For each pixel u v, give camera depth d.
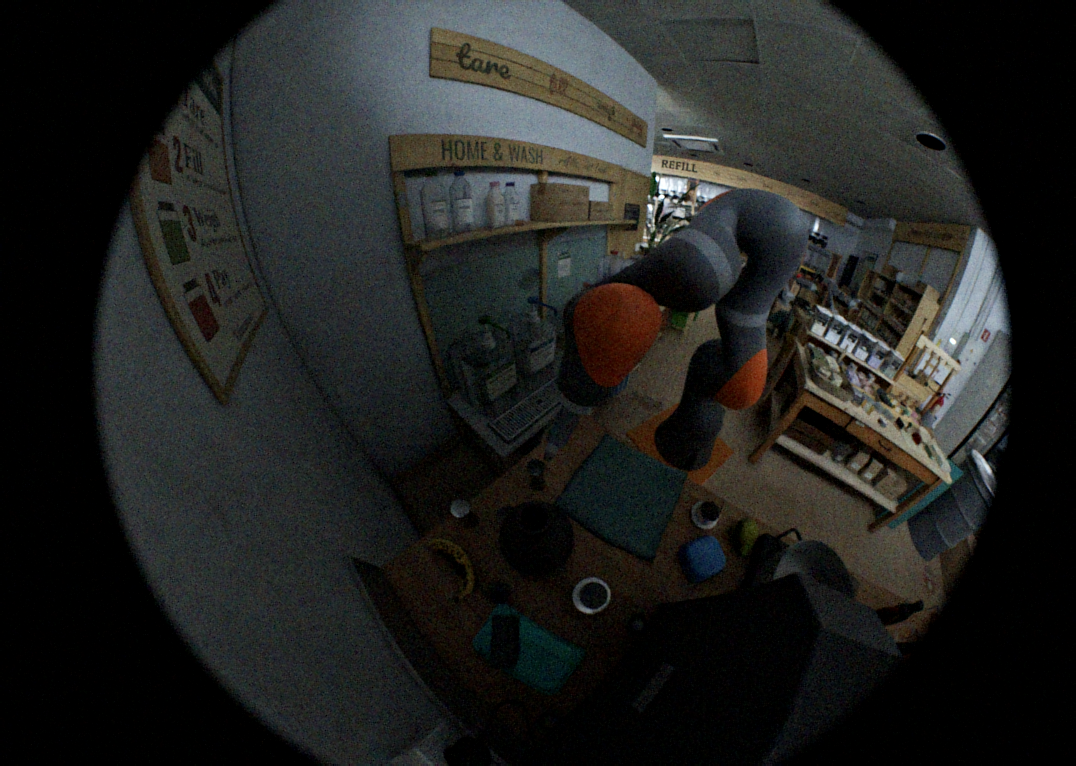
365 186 0.613
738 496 1.236
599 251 1.848
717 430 0.676
